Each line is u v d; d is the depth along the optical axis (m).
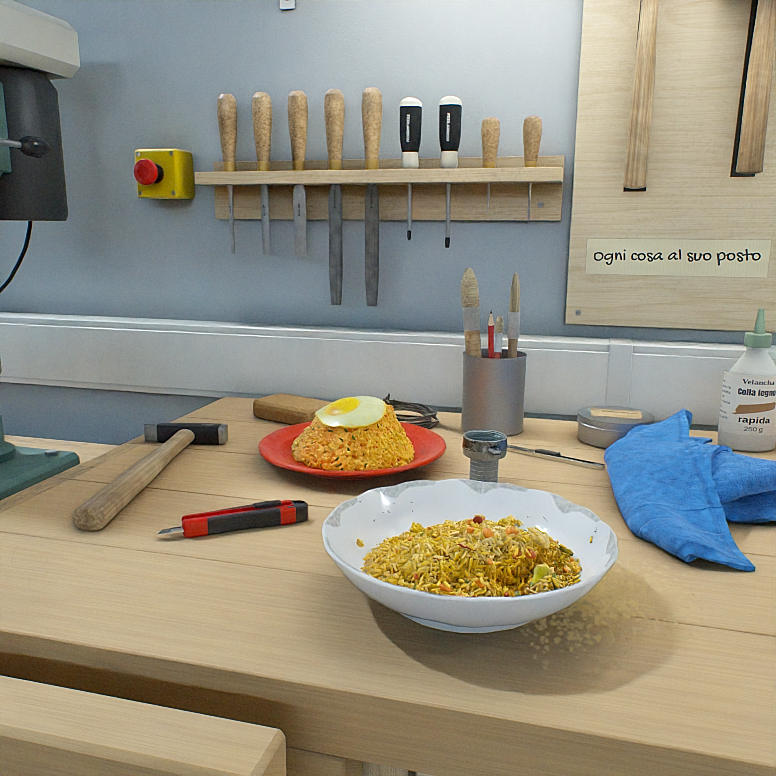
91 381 1.276
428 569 0.510
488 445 0.757
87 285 1.308
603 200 1.040
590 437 0.930
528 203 1.040
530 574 0.526
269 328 1.174
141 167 1.134
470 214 1.095
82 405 1.364
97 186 1.262
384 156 1.124
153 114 1.208
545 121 1.054
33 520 0.688
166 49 1.180
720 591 0.562
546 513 0.613
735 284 1.018
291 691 0.451
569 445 0.934
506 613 0.453
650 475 0.714
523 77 1.049
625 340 1.062
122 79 1.210
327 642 0.489
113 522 0.684
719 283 1.023
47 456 1.087
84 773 0.396
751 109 0.922
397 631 0.503
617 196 1.034
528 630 0.504
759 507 0.695
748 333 0.898
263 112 1.102
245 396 1.208
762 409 0.897
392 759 0.442
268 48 1.136
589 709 0.423
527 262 1.101
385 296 1.169
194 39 1.164
